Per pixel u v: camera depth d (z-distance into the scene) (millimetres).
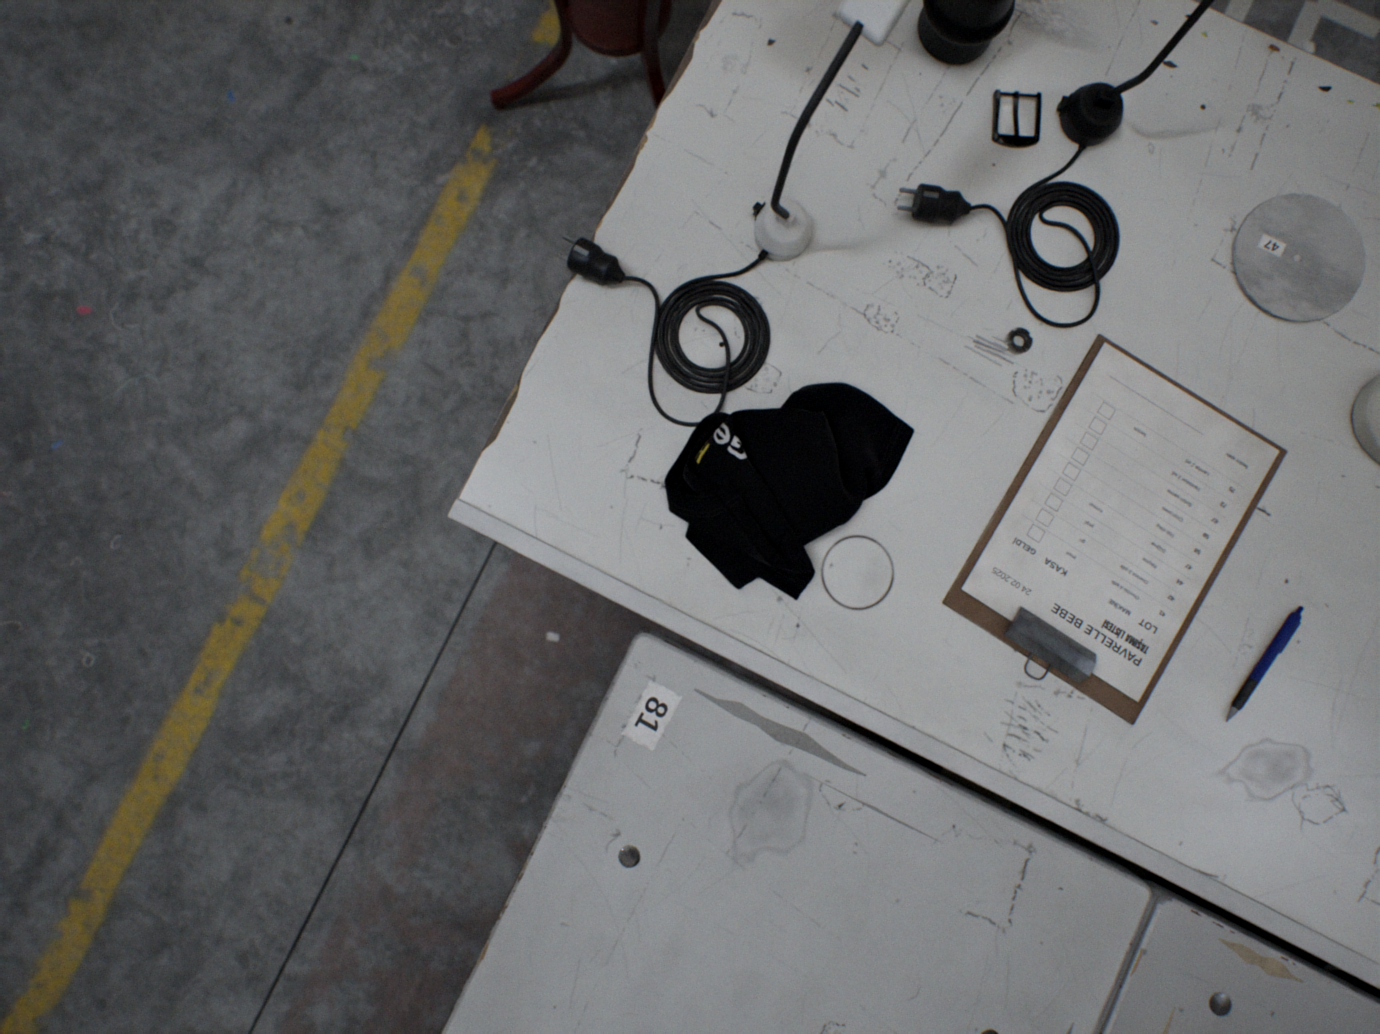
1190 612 716
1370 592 721
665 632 1487
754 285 743
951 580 722
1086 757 710
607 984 684
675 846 693
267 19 1579
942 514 726
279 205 1550
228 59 1573
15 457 1513
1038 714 713
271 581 1494
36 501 1506
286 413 1519
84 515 1504
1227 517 721
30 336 1531
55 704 1478
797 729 700
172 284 1538
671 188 750
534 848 693
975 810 695
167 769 1468
